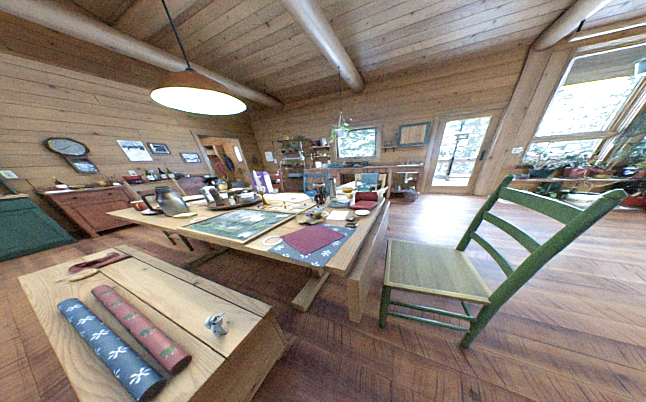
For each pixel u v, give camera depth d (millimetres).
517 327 824
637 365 659
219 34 2415
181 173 3241
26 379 722
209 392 436
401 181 3847
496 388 617
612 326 805
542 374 648
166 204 1003
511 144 2797
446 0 1851
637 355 690
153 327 529
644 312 863
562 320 846
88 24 1566
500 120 2731
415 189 3554
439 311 687
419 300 1008
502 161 2945
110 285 779
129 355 450
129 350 466
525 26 2050
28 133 1975
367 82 3145
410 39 2300
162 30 2414
